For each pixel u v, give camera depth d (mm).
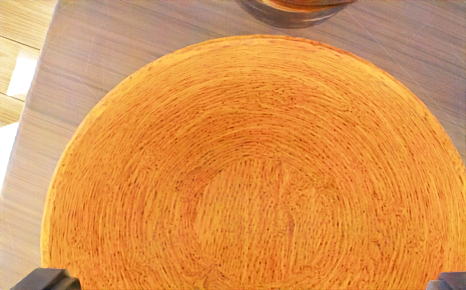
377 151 176
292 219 196
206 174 194
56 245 158
